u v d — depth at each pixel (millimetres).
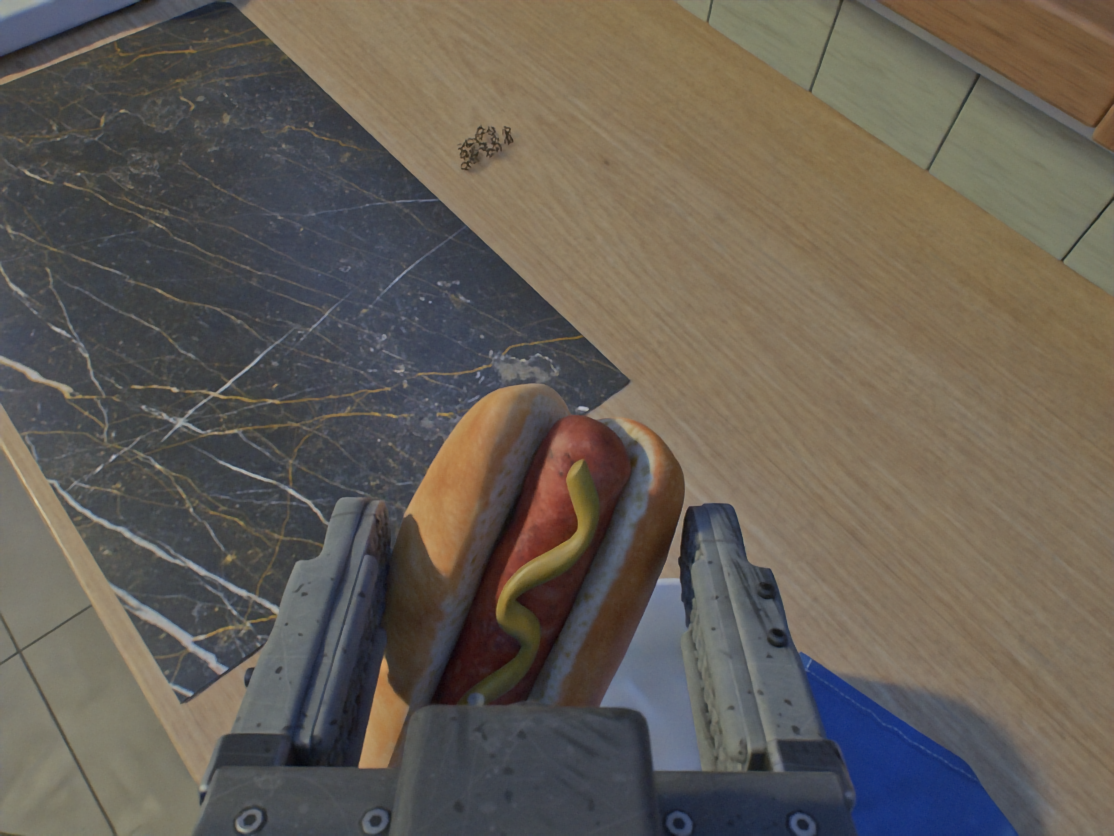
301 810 118
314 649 155
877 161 614
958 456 483
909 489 471
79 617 1314
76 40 653
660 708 395
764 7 639
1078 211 537
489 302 528
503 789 98
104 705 1246
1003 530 459
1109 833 381
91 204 560
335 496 453
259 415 478
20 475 455
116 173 576
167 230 550
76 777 1193
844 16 590
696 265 553
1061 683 416
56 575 1348
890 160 615
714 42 682
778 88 654
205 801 119
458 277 538
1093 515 466
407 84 640
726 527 189
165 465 459
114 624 414
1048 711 409
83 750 1212
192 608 418
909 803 380
